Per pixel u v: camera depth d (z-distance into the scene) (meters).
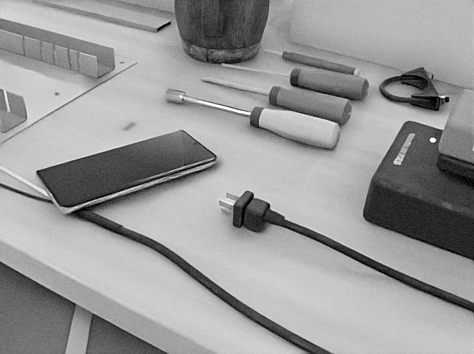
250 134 0.588
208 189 0.507
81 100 0.633
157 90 0.661
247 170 0.534
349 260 0.439
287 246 0.450
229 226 0.466
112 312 0.407
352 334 0.379
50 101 0.624
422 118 0.637
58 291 0.435
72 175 0.489
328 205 0.496
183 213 0.477
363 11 0.727
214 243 0.448
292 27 0.793
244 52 0.725
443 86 0.712
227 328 0.379
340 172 0.539
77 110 0.614
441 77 0.721
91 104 0.626
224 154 0.555
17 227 0.452
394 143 0.496
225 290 0.400
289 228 0.446
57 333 1.142
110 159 0.516
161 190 0.502
